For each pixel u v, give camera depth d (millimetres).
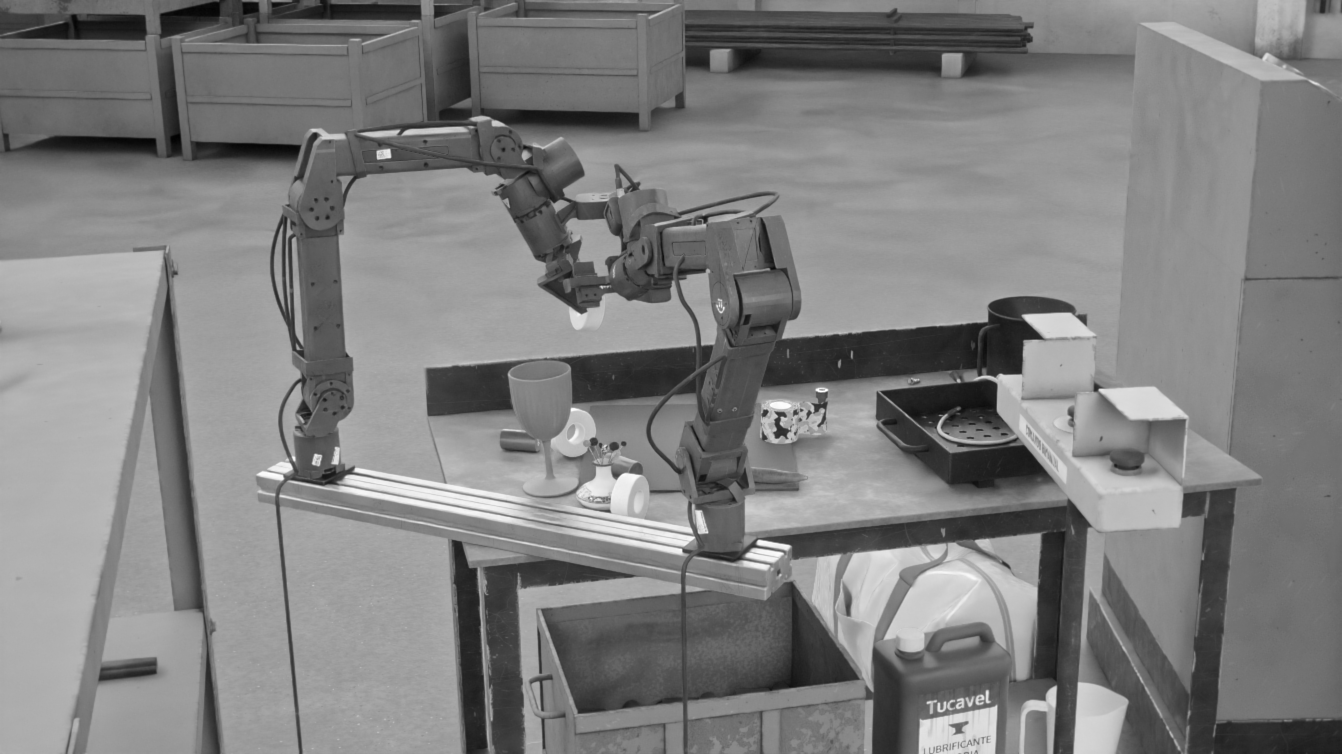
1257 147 2697
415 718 3494
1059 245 7035
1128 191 3436
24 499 1104
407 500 2327
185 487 1799
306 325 2346
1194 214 3013
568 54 9584
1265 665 2972
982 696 2698
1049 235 7196
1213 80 2894
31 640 916
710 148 9102
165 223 7691
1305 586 2927
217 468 4832
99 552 1023
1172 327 3157
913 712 2667
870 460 2551
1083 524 2247
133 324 1474
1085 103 10217
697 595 2823
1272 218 2732
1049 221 7430
